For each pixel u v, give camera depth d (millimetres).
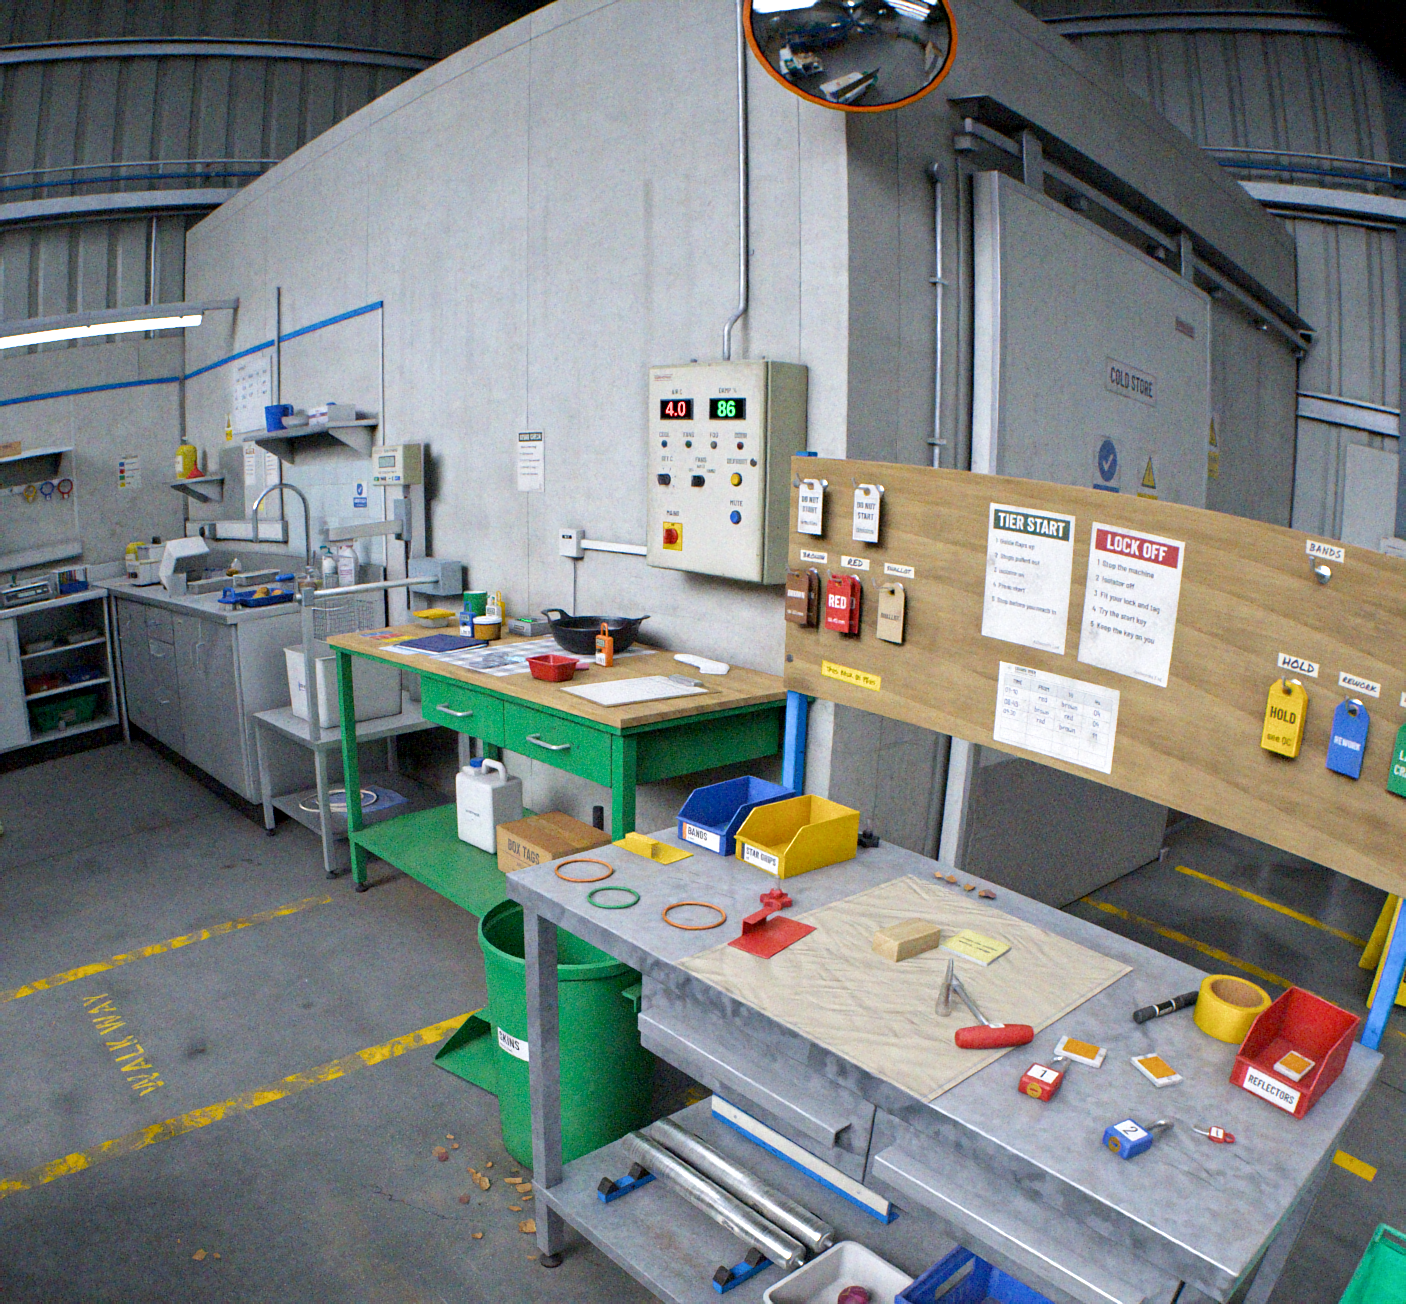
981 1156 1085
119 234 4793
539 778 3668
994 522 1444
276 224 4082
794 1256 1694
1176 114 3700
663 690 2461
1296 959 3224
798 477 1629
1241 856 4112
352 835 3538
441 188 3072
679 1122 2128
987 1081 1162
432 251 3231
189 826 4281
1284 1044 1210
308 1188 2234
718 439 2369
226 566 5436
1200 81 3478
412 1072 2649
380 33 4995
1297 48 2910
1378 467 3771
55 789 4857
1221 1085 1139
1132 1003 1319
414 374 3550
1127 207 2623
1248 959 3223
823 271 2109
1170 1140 1049
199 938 3324
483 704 2676
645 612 2997
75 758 5355
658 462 2550
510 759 3777
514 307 2999
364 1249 2069
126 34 4059
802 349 2250
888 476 1564
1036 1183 1033
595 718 2298
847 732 2632
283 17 4553
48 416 5022
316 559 4532
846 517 1659
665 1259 1774
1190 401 3054
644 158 2361
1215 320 3222
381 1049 2743
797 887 1644
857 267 2070
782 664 2654
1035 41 2085
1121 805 3603
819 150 1957
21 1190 2164
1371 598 1024
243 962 3174
